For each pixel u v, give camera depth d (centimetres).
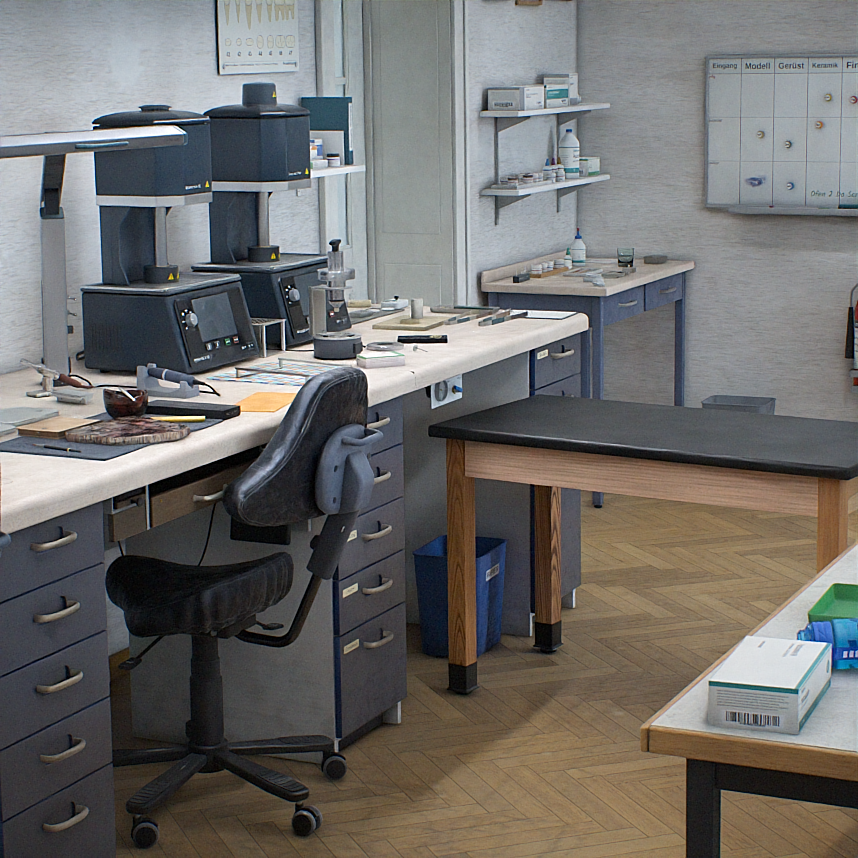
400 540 561.5
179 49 630.6
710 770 298.7
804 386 898.8
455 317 634.8
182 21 631.1
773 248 894.7
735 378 911.0
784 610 355.1
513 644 647.1
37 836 420.2
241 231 622.1
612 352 932.7
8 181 559.5
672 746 295.1
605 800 514.1
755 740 290.1
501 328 637.3
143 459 444.4
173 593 493.2
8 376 558.0
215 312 565.0
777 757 288.8
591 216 926.4
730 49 888.4
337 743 540.2
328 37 710.0
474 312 650.4
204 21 642.2
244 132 601.8
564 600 686.8
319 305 584.4
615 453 554.3
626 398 933.5
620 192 919.0
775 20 878.5
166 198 552.4
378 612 552.3
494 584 640.0
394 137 816.1
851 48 867.4
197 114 560.7
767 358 903.6
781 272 894.9
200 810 511.3
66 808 429.9
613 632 658.7
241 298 578.0
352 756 548.1
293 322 601.4
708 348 913.9
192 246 643.9
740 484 541.1
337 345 576.9
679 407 607.9
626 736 560.8
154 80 619.4
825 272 887.0
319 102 693.5
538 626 636.8
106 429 466.5
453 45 800.8
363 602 544.0
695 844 301.5
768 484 536.8
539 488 629.3
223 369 564.9
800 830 493.3
